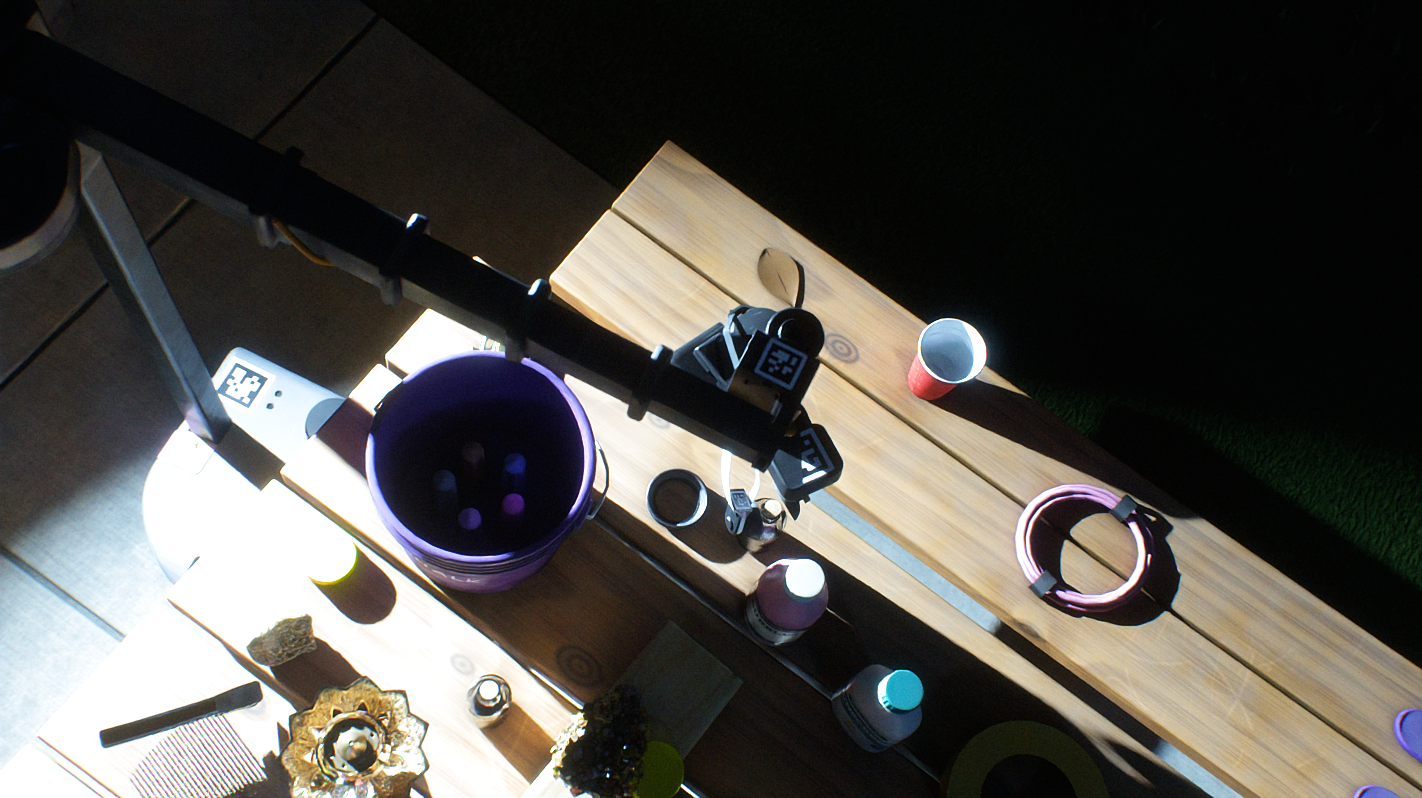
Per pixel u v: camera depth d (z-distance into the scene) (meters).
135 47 2.439
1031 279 2.512
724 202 1.996
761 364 1.136
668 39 2.569
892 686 1.349
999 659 1.535
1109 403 2.459
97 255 1.568
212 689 1.433
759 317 1.235
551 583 1.502
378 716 1.440
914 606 1.541
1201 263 2.560
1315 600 1.923
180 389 1.909
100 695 1.420
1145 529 1.915
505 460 1.441
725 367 1.197
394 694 1.383
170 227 2.355
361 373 2.317
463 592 1.489
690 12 2.590
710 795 1.458
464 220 2.418
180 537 2.049
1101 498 1.917
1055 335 2.486
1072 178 2.582
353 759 1.324
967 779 1.460
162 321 1.719
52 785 1.392
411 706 1.449
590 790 1.312
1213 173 2.617
